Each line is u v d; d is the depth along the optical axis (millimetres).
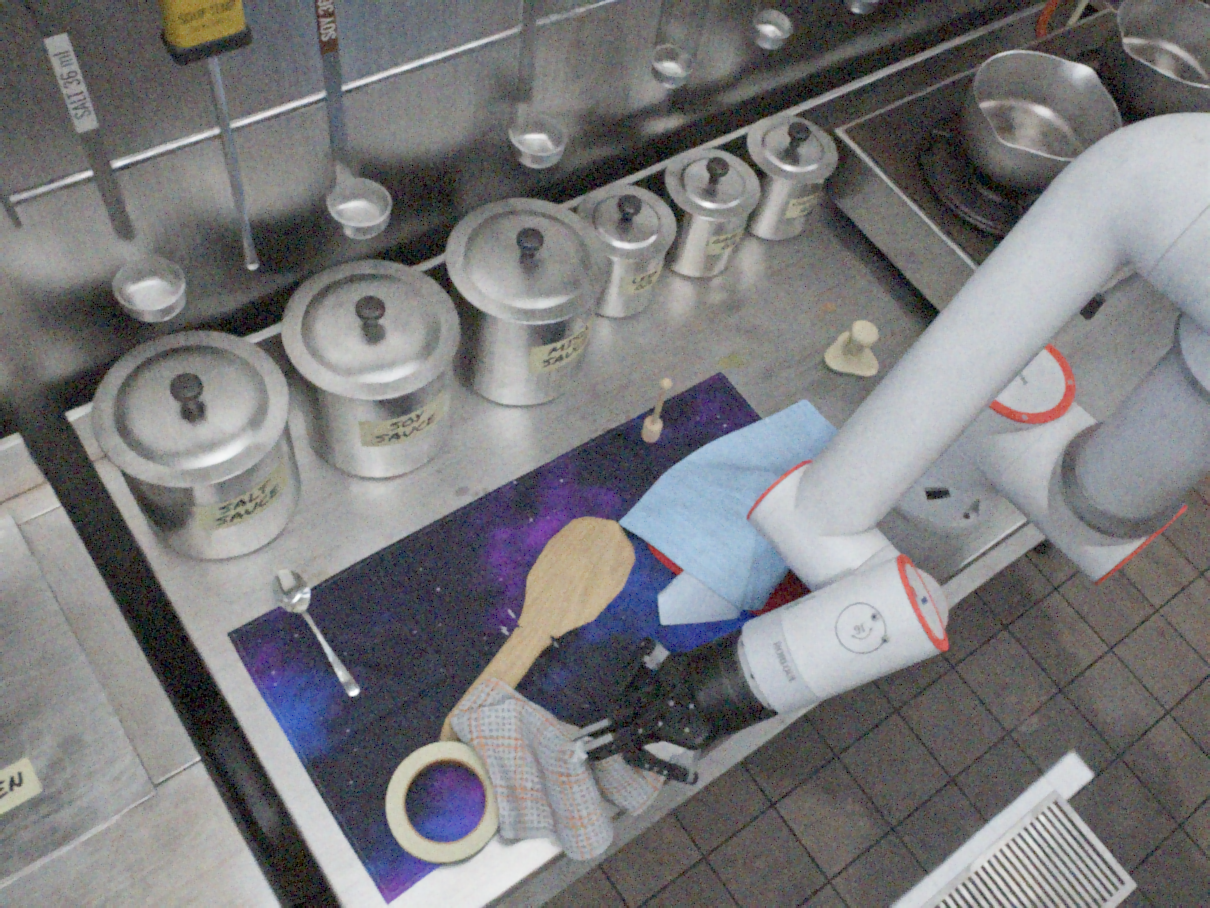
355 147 1050
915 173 1358
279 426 991
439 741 1025
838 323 1373
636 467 1218
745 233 1424
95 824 945
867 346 1351
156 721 1003
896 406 861
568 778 932
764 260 1406
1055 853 1902
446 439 1200
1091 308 1358
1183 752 2039
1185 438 842
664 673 911
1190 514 2319
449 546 1135
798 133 1323
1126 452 919
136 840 950
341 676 1045
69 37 792
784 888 1800
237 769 1757
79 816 946
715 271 1369
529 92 986
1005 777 1958
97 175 777
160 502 989
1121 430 917
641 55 1206
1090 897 1873
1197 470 885
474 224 1146
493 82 1096
